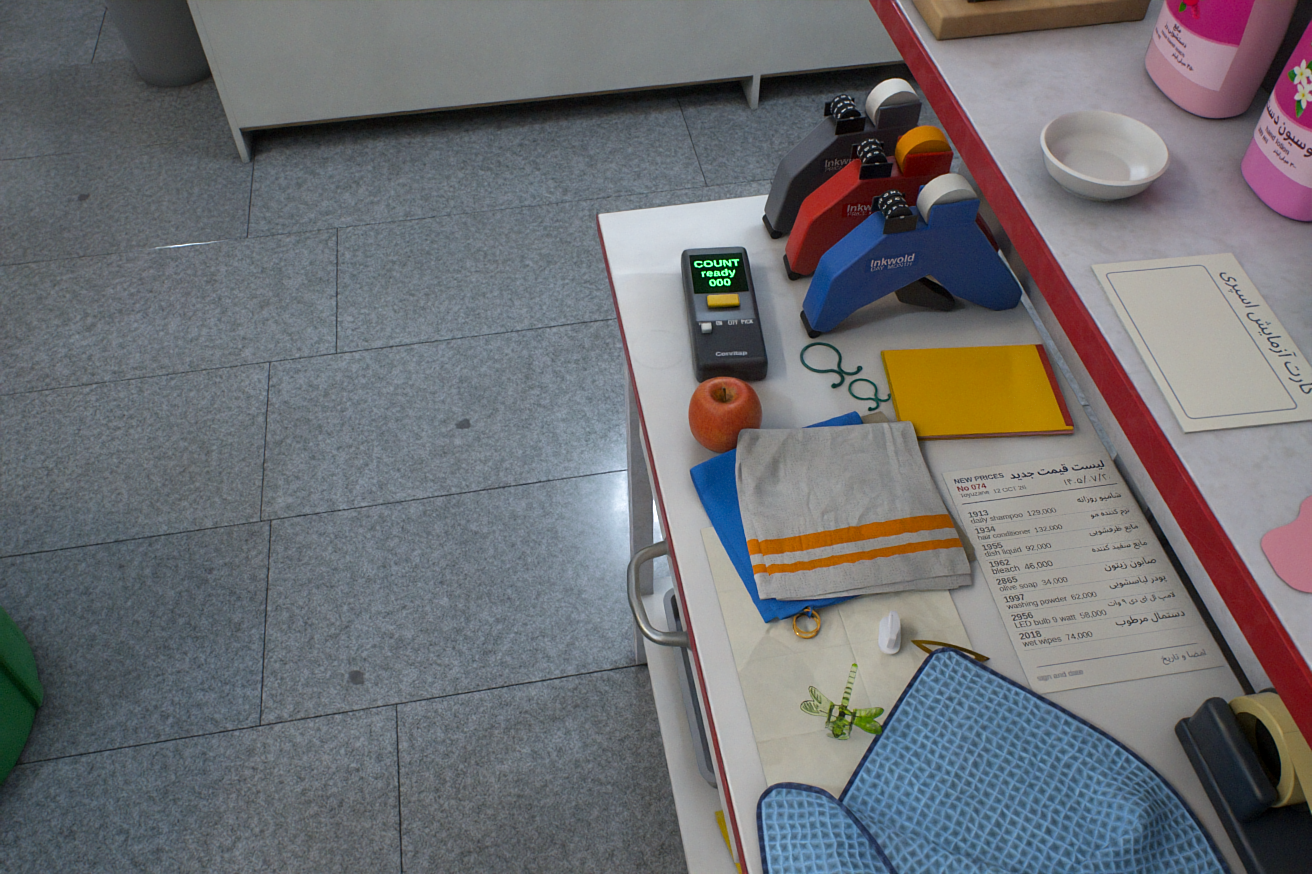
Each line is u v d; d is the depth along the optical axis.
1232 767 0.727
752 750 0.786
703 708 0.914
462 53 2.602
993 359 1.021
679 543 0.900
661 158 2.727
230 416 2.191
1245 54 0.651
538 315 2.373
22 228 2.563
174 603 1.916
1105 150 0.657
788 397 1.002
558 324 2.355
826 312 1.022
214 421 2.183
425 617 1.897
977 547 0.895
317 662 1.843
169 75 2.906
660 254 1.127
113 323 2.361
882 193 1.027
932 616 0.854
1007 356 1.024
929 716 0.798
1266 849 0.722
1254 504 0.499
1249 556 0.481
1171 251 0.610
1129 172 0.644
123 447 2.141
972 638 0.843
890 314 1.070
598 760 1.731
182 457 2.125
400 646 1.861
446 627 1.884
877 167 1.004
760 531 0.887
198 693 1.807
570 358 2.291
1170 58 0.690
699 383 1.013
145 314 2.378
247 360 2.290
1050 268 0.606
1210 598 0.847
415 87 2.647
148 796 1.697
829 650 0.835
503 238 2.535
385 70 2.601
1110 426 0.958
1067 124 0.655
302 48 2.525
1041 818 0.750
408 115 2.848
